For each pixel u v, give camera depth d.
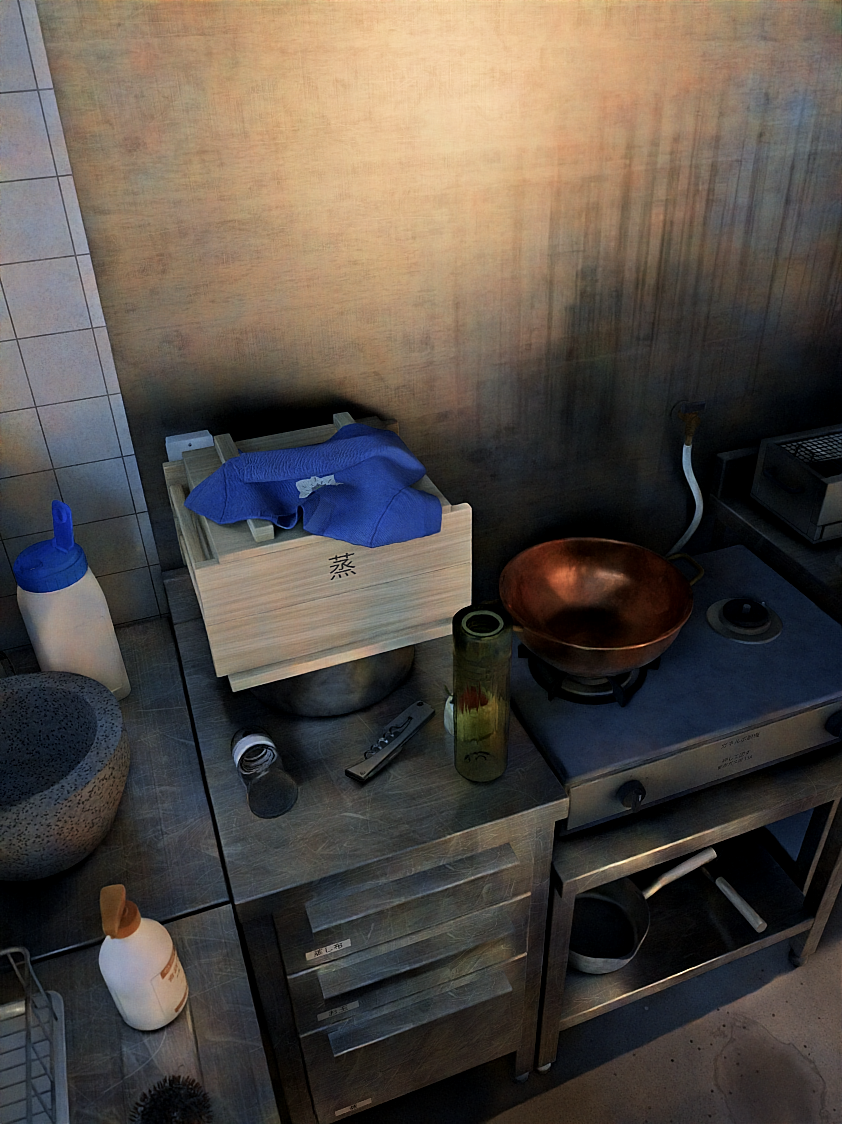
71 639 1.228
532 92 1.271
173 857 1.090
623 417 1.636
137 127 1.120
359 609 1.178
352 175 1.245
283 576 1.107
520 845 1.184
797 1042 1.659
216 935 0.999
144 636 1.456
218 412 1.357
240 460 1.161
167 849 1.100
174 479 1.291
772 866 1.792
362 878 1.090
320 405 1.411
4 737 1.149
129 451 1.337
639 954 1.641
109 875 1.069
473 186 1.314
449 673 1.363
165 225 1.193
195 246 1.220
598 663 1.242
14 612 1.406
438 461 1.544
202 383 1.325
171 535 1.437
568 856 1.292
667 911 1.714
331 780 1.189
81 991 0.945
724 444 1.760
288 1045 1.275
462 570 1.209
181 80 1.110
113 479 1.351
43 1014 0.920
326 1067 1.309
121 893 0.832
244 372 1.339
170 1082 0.832
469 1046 1.428
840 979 1.761
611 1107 1.574
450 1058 1.427
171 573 1.447
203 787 1.184
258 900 1.043
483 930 1.230
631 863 1.293
